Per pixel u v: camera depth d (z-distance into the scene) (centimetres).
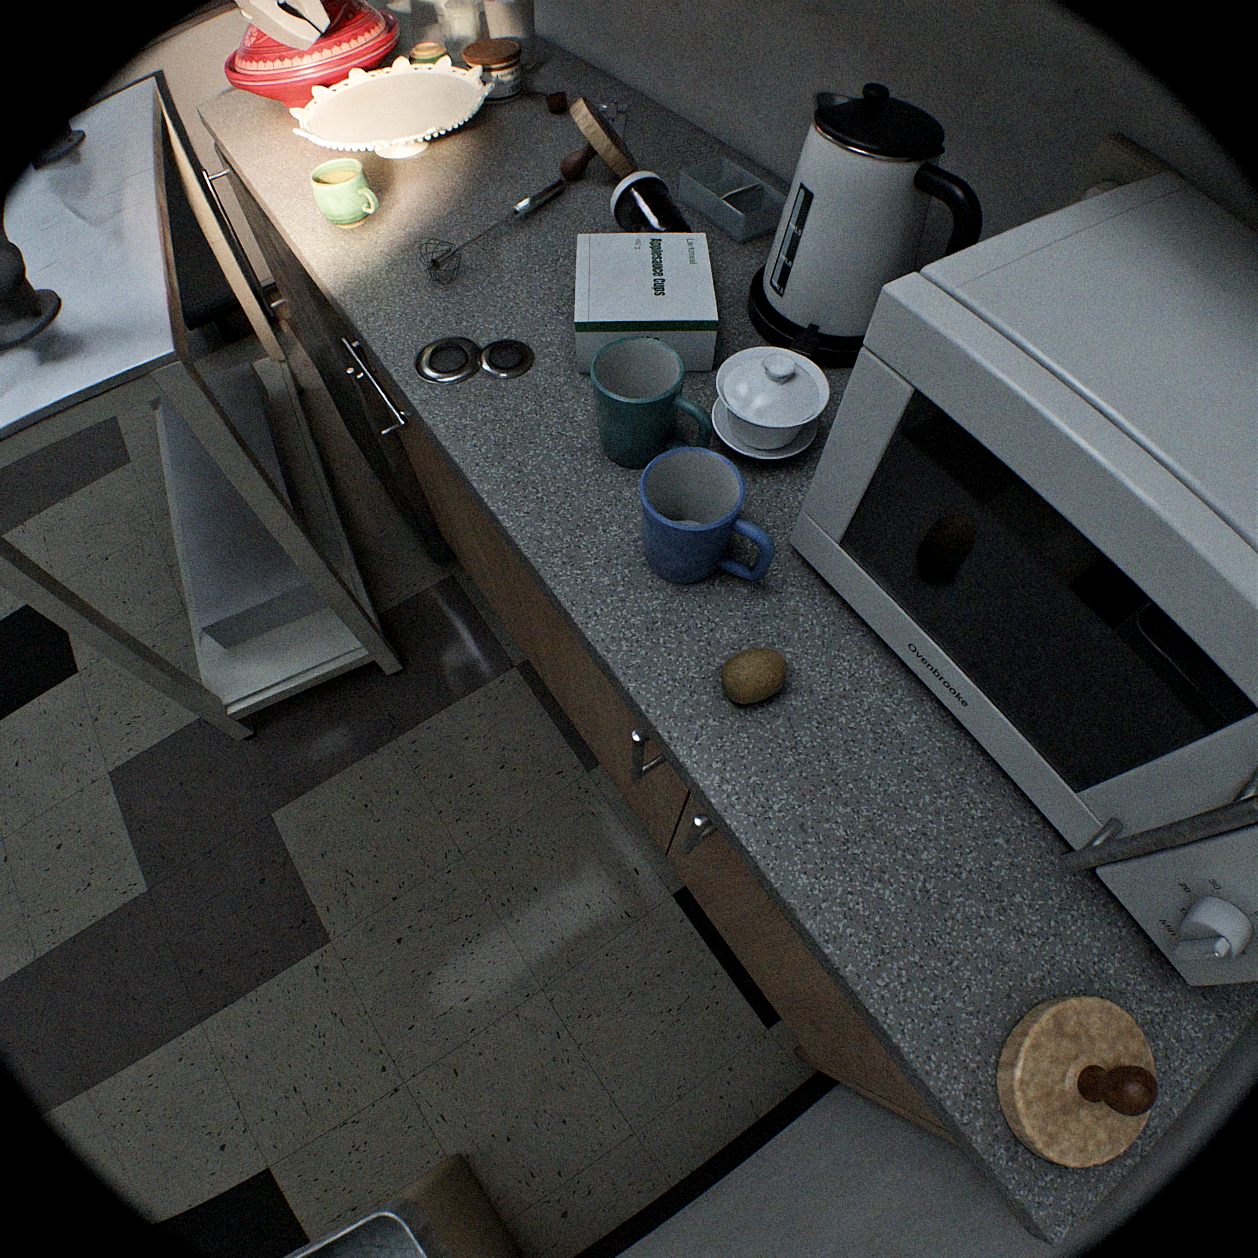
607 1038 119.3
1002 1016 42.4
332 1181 106.7
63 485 176.9
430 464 106.8
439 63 90.7
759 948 88.7
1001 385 32.3
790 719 52.0
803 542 55.7
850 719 52.1
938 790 49.6
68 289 75.2
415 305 73.8
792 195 60.7
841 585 54.4
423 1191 85.2
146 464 179.9
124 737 143.6
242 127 96.5
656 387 62.0
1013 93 56.7
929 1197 60.3
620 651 54.5
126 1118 108.5
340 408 158.3
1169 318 34.7
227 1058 115.3
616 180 86.0
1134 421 30.7
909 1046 41.7
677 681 53.4
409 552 166.5
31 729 143.8
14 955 120.7
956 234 53.7
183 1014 118.4
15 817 134.2
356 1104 112.9
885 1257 55.1
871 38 64.9
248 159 91.0
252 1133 109.6
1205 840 35.2
